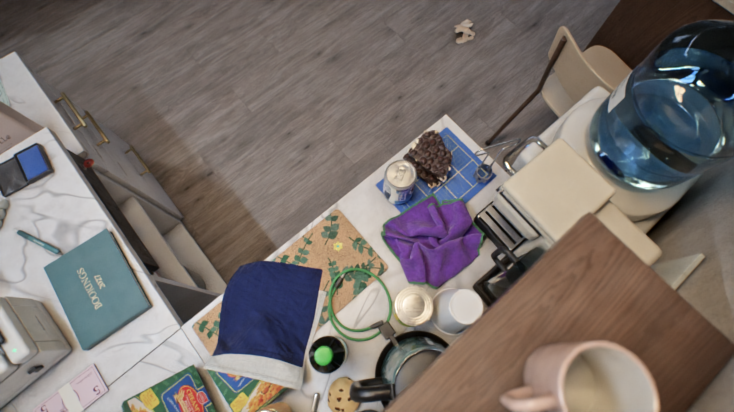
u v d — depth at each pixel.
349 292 0.896
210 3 2.309
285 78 2.142
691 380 0.419
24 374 0.790
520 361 0.425
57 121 1.201
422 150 0.947
